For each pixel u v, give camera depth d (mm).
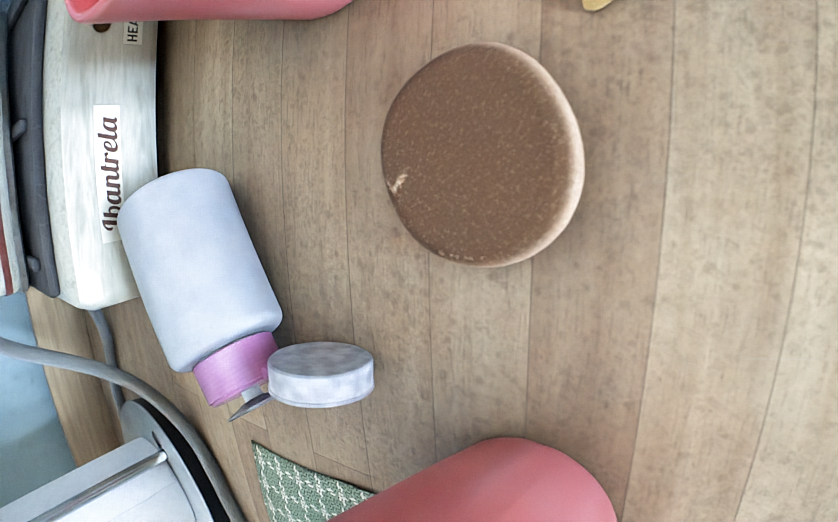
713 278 134
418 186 143
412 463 207
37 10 136
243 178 204
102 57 165
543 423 173
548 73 123
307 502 256
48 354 227
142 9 90
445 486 131
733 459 147
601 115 134
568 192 128
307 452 241
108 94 176
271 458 258
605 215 142
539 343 164
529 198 130
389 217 175
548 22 131
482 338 173
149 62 193
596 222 144
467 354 177
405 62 154
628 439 161
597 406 162
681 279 138
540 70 121
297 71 174
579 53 130
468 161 134
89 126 171
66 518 224
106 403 405
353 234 184
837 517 136
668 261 139
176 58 207
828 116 108
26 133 161
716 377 142
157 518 284
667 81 123
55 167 165
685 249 136
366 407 209
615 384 157
